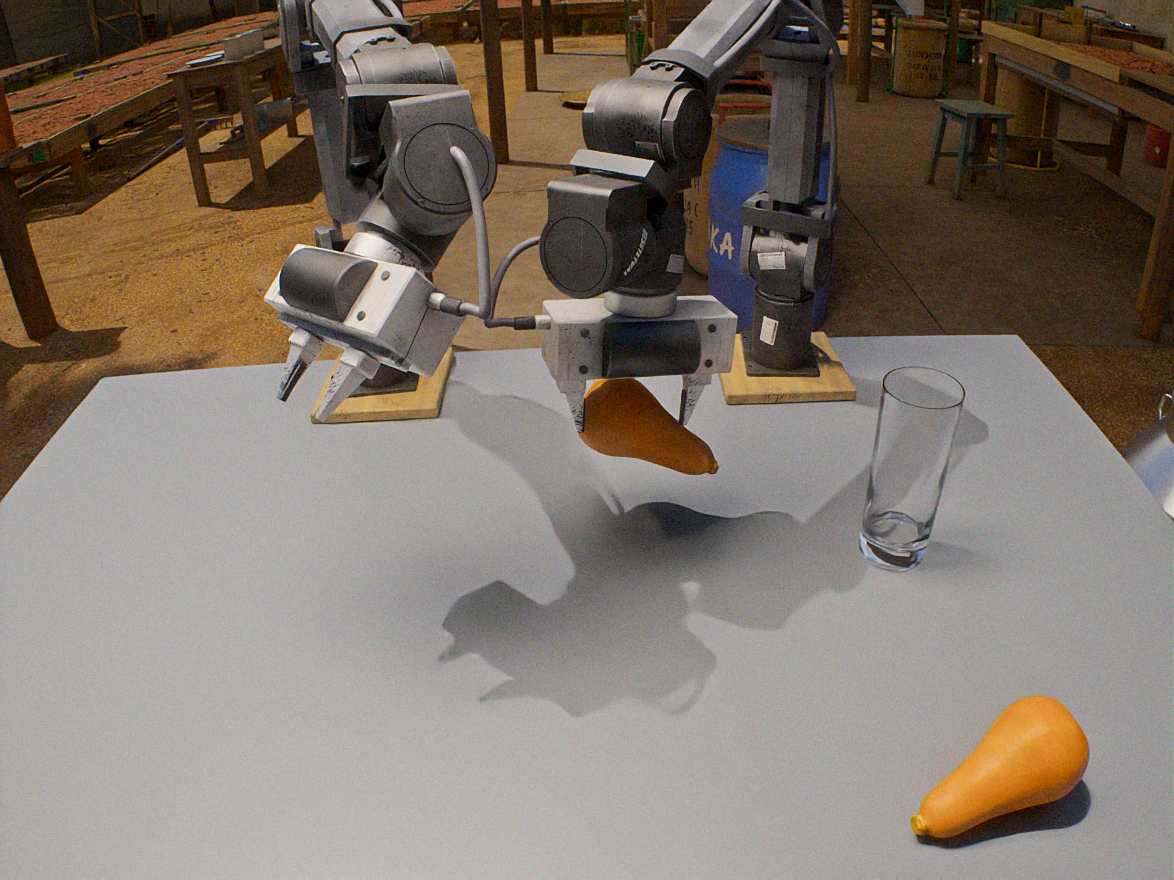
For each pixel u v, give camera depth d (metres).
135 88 5.886
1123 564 0.640
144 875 0.447
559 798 0.502
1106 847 0.431
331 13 0.583
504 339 2.718
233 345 2.812
